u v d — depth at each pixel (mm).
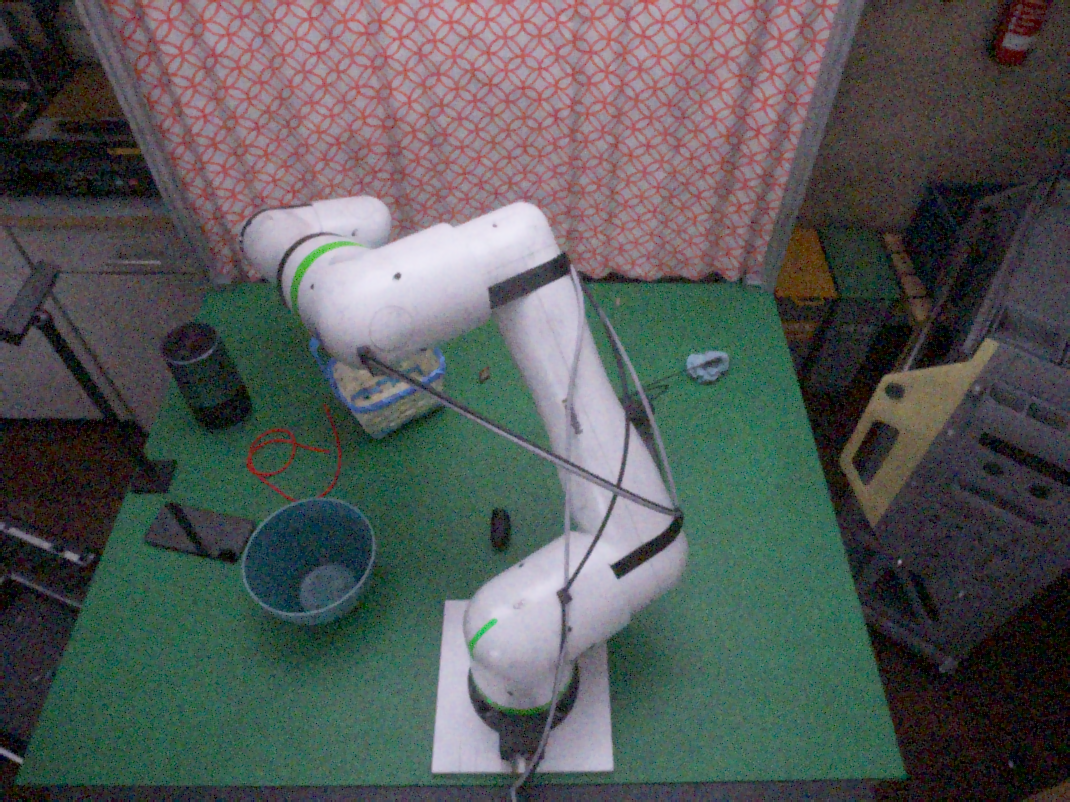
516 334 872
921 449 1429
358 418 1254
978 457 1366
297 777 980
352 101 1278
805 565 1184
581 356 881
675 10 1168
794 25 1185
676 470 1293
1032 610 1997
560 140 1339
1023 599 1523
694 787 983
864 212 2310
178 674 1062
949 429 1359
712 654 1092
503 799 971
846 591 1157
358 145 1346
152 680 1055
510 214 856
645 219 1480
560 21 1179
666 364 1446
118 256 1687
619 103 1301
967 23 1859
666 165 1382
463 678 1051
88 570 1681
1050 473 1412
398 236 1527
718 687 1062
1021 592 1514
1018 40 1794
